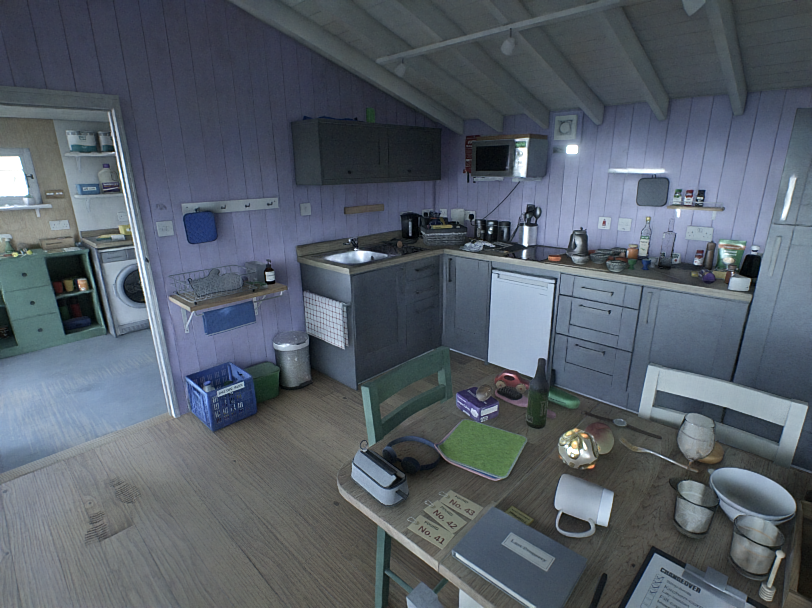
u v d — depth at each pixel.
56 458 2.369
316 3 2.149
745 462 1.148
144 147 2.346
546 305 2.946
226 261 2.807
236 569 1.703
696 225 2.736
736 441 1.263
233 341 2.955
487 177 3.500
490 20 2.223
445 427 1.333
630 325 2.587
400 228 3.904
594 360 2.803
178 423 2.700
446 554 0.891
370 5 2.289
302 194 3.112
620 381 2.707
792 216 1.967
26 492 2.120
